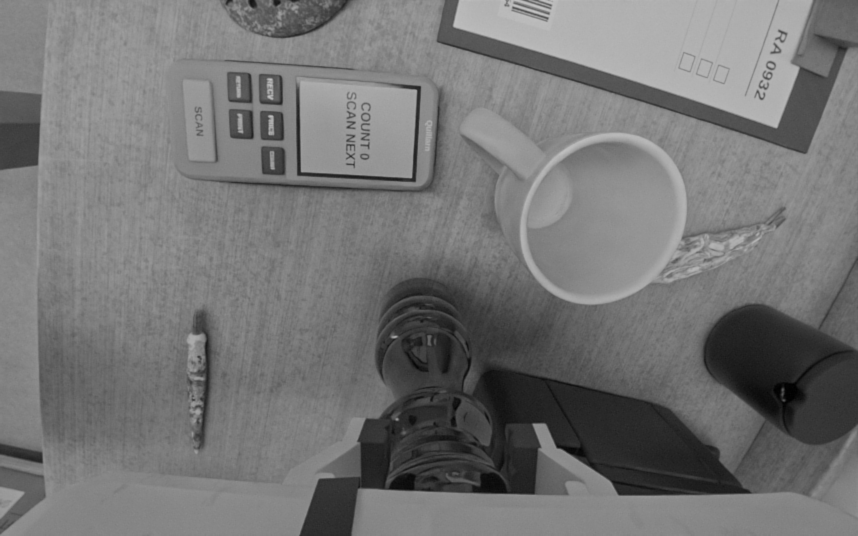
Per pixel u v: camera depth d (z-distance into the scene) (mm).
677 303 332
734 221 315
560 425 274
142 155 254
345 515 81
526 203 180
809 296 346
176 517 82
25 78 979
